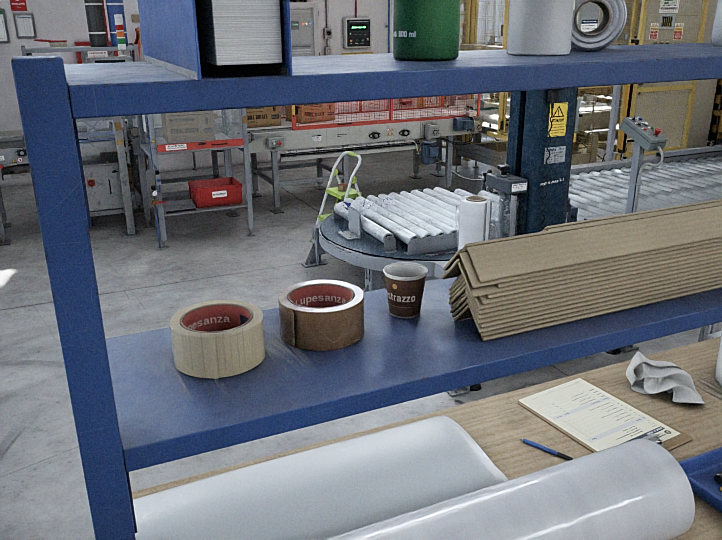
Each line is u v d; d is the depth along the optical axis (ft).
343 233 15.352
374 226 14.626
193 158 27.840
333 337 2.663
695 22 20.281
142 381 2.467
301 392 2.387
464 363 2.575
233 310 2.699
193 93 1.839
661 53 2.764
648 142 14.139
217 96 1.867
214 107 1.873
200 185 19.813
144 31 2.488
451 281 3.357
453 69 2.139
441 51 2.421
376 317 2.968
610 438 5.079
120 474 2.096
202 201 19.022
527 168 10.808
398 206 16.260
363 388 2.409
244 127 18.634
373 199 16.790
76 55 25.042
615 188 17.642
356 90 2.027
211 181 19.909
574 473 3.673
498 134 23.240
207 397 2.361
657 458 3.806
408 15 2.393
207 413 2.266
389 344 2.726
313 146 21.805
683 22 21.303
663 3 21.855
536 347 2.693
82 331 1.912
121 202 20.161
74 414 1.978
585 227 2.912
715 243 3.132
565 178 10.963
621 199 16.542
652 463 3.771
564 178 10.954
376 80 2.043
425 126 23.108
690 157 20.928
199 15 1.931
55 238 1.806
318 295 2.908
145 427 2.192
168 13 2.039
